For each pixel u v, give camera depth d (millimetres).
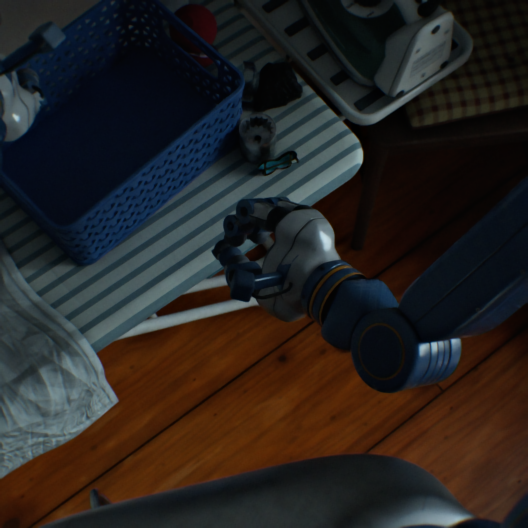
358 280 766
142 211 1017
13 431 962
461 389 1842
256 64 1126
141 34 1102
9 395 950
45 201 1040
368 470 573
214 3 1165
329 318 760
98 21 1039
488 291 655
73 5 1391
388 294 778
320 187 1060
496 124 1564
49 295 1001
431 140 1553
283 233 793
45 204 1039
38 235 1031
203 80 1064
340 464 580
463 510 557
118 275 1011
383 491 554
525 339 1885
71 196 1043
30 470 1775
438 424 1813
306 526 539
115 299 999
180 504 564
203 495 569
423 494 555
